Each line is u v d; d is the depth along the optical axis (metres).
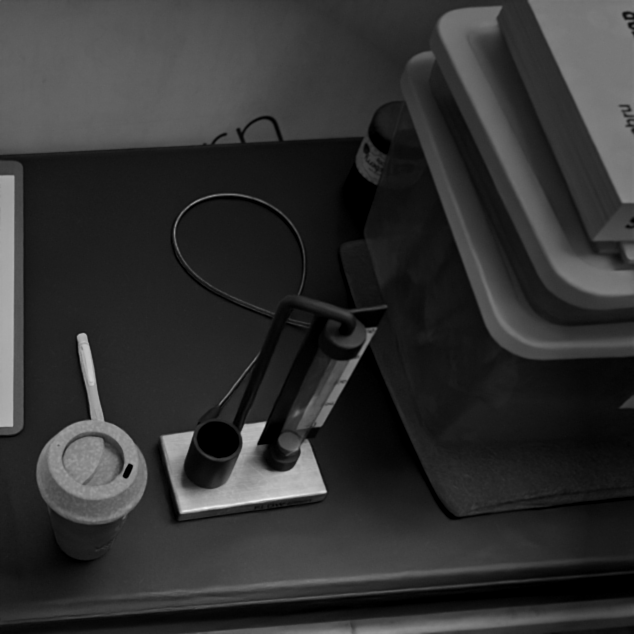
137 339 0.781
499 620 0.733
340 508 0.704
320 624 0.729
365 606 0.683
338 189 0.873
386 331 0.776
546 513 0.705
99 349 0.775
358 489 0.713
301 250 0.834
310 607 0.678
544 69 0.557
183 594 0.668
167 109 0.914
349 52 0.872
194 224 0.848
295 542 0.689
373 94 0.920
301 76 0.892
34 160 0.886
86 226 0.844
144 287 0.809
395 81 0.908
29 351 0.773
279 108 0.926
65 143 0.941
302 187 0.873
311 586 0.673
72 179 0.874
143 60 0.859
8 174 0.872
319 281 0.816
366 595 0.675
